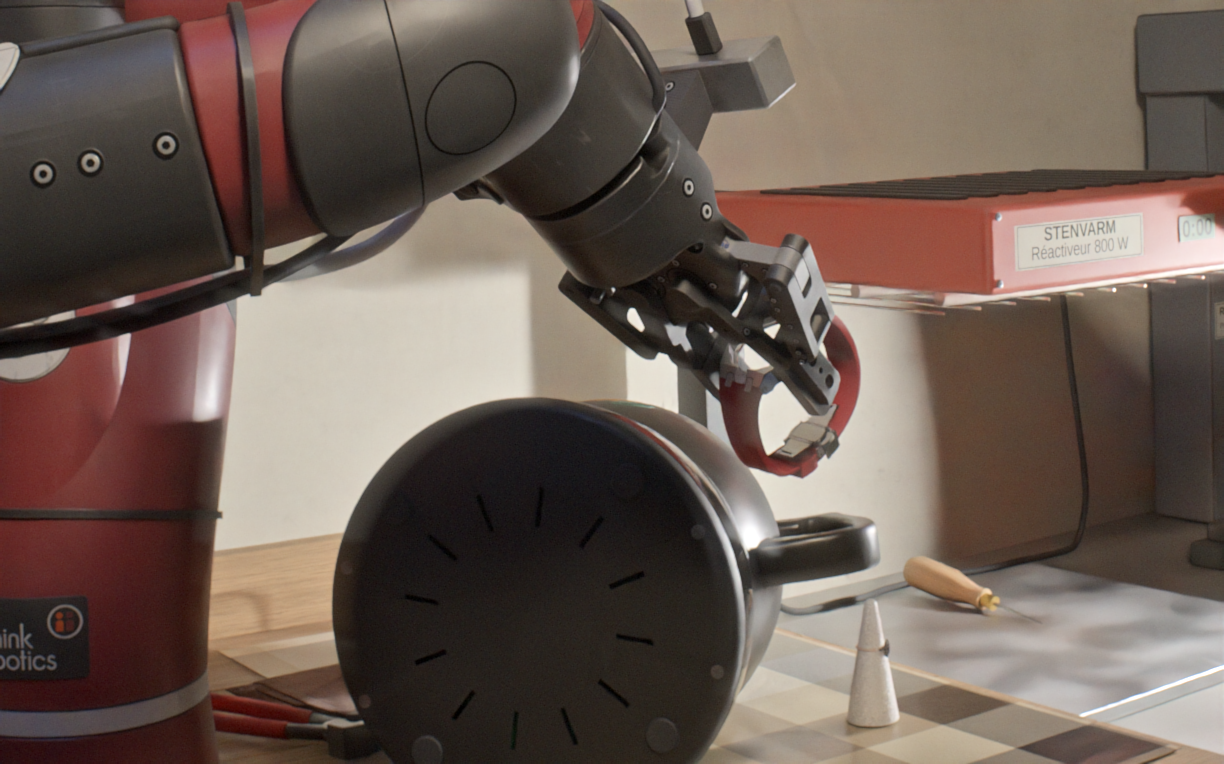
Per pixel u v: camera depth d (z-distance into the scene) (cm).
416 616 103.3
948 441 186.7
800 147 178.1
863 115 182.5
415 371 154.7
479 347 158.2
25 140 61.2
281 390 148.1
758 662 112.6
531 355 160.9
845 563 110.9
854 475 179.9
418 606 103.4
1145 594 164.4
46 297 62.9
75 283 62.8
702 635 99.5
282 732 116.7
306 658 135.7
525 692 101.4
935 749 112.9
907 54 186.0
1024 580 171.6
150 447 92.2
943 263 136.0
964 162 189.6
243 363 146.4
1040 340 194.4
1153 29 199.2
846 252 144.2
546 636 101.5
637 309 90.1
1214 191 146.5
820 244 146.5
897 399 183.3
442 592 103.1
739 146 174.2
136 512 90.9
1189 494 196.0
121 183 61.7
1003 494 190.6
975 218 133.5
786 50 177.7
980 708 120.2
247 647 138.6
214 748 94.8
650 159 84.8
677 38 170.9
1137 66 204.5
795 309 85.8
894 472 182.7
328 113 63.4
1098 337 199.3
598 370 164.5
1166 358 198.8
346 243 151.9
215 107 62.7
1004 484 190.8
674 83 90.4
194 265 64.3
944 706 121.0
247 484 146.0
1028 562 182.8
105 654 89.1
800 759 112.2
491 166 68.0
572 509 101.9
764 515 113.8
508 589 102.3
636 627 100.4
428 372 155.4
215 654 137.4
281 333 148.4
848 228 144.0
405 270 154.7
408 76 64.3
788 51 177.8
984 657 148.6
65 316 90.9
